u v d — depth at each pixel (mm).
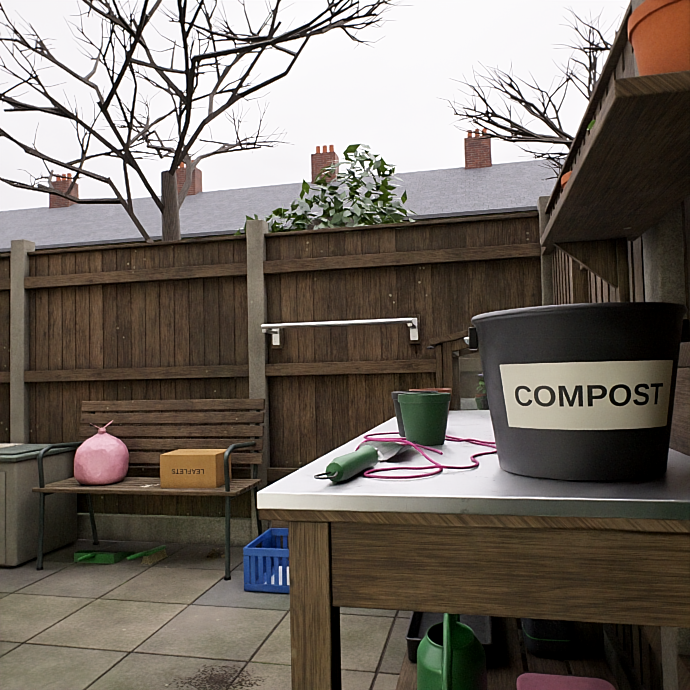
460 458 843
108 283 3728
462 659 1128
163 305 3675
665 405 658
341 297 3434
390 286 3376
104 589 2810
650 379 640
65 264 3833
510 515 580
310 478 711
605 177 812
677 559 558
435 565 605
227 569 2899
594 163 755
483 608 593
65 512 3519
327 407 3427
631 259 1515
